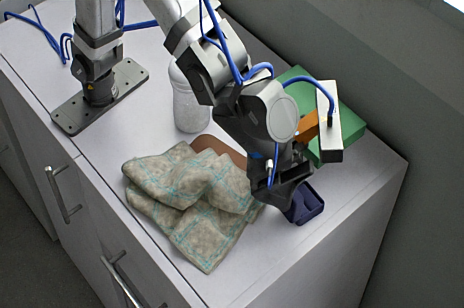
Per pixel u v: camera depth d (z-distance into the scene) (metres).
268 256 0.938
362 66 1.031
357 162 1.042
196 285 0.911
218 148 1.062
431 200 1.060
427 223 1.102
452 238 1.065
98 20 0.929
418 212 1.107
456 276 1.110
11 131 1.534
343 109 0.993
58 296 1.835
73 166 1.087
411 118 0.997
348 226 1.012
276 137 0.740
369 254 1.227
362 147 1.061
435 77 0.909
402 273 1.253
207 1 0.686
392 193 1.079
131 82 1.150
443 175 1.003
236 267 0.928
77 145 1.075
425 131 0.985
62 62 1.201
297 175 0.831
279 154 0.836
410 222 1.142
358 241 1.110
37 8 1.301
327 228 0.966
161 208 0.972
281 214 0.983
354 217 1.005
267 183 0.817
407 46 0.924
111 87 1.102
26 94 1.153
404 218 1.151
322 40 1.084
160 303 1.067
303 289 1.046
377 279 1.348
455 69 0.871
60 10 1.295
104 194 1.014
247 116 0.755
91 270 1.599
